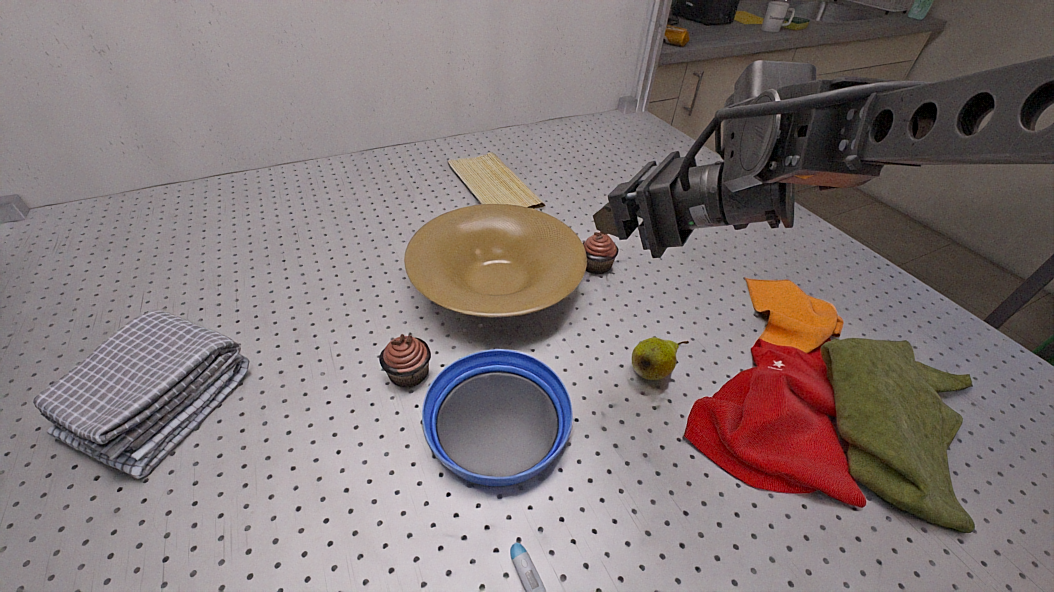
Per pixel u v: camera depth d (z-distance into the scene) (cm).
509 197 92.3
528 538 46.9
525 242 75.8
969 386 60.8
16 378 58.9
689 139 116.7
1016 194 214.4
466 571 44.6
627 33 115.7
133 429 48.3
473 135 115.1
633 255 81.3
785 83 35.6
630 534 47.5
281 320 67.7
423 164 103.1
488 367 61.1
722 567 45.4
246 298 70.8
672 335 67.8
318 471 51.4
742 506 49.9
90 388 50.9
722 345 66.7
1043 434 57.2
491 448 53.5
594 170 103.3
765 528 48.2
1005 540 47.7
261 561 44.6
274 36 85.8
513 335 66.9
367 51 94.2
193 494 49.0
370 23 91.2
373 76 97.8
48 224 83.4
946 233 244.5
